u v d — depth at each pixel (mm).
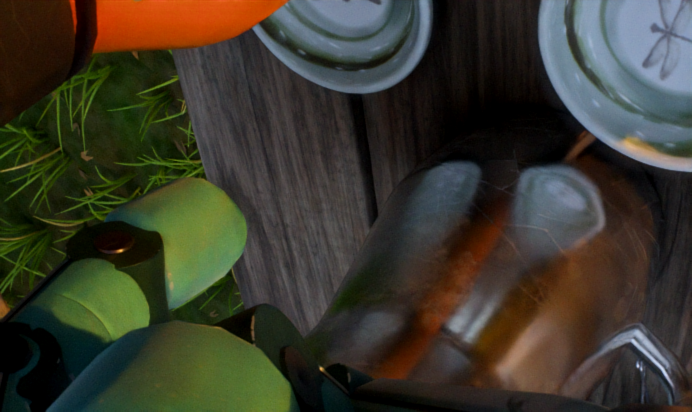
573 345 286
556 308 284
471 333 271
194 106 476
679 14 281
